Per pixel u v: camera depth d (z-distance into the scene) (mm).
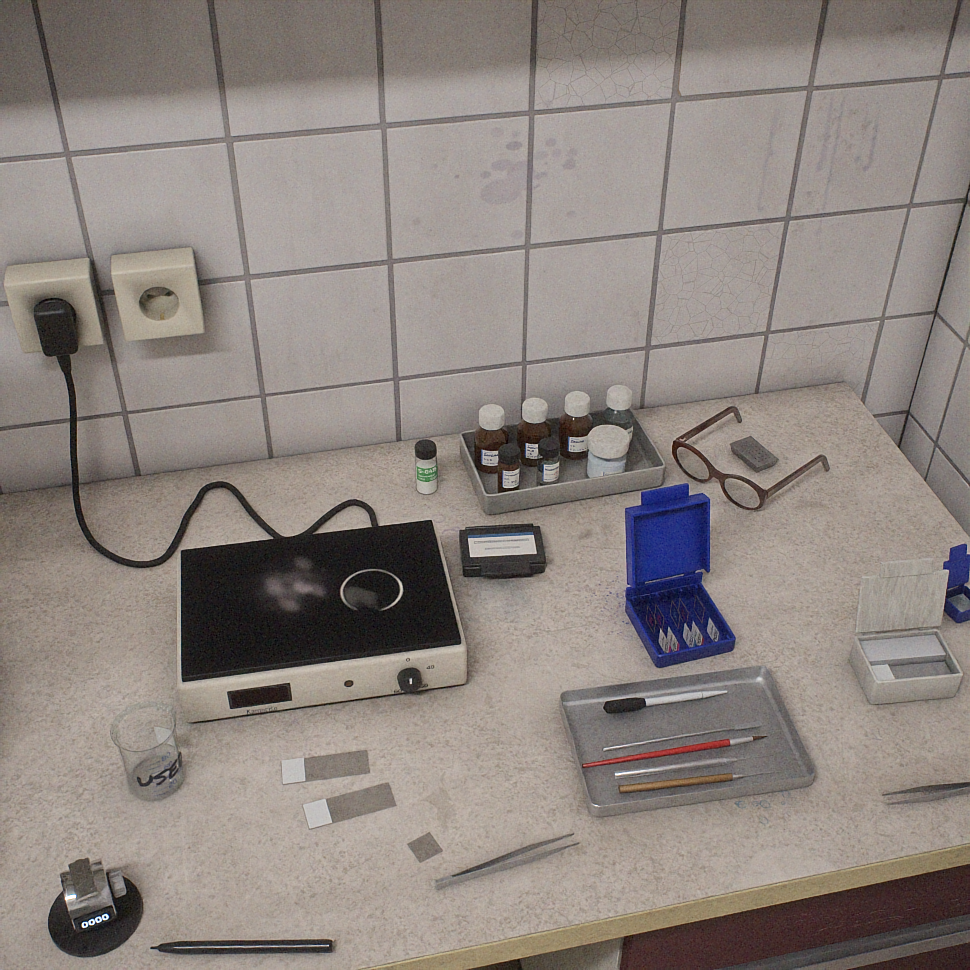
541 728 1132
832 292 1474
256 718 1140
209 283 1287
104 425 1363
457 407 1456
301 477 1411
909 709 1151
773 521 1355
